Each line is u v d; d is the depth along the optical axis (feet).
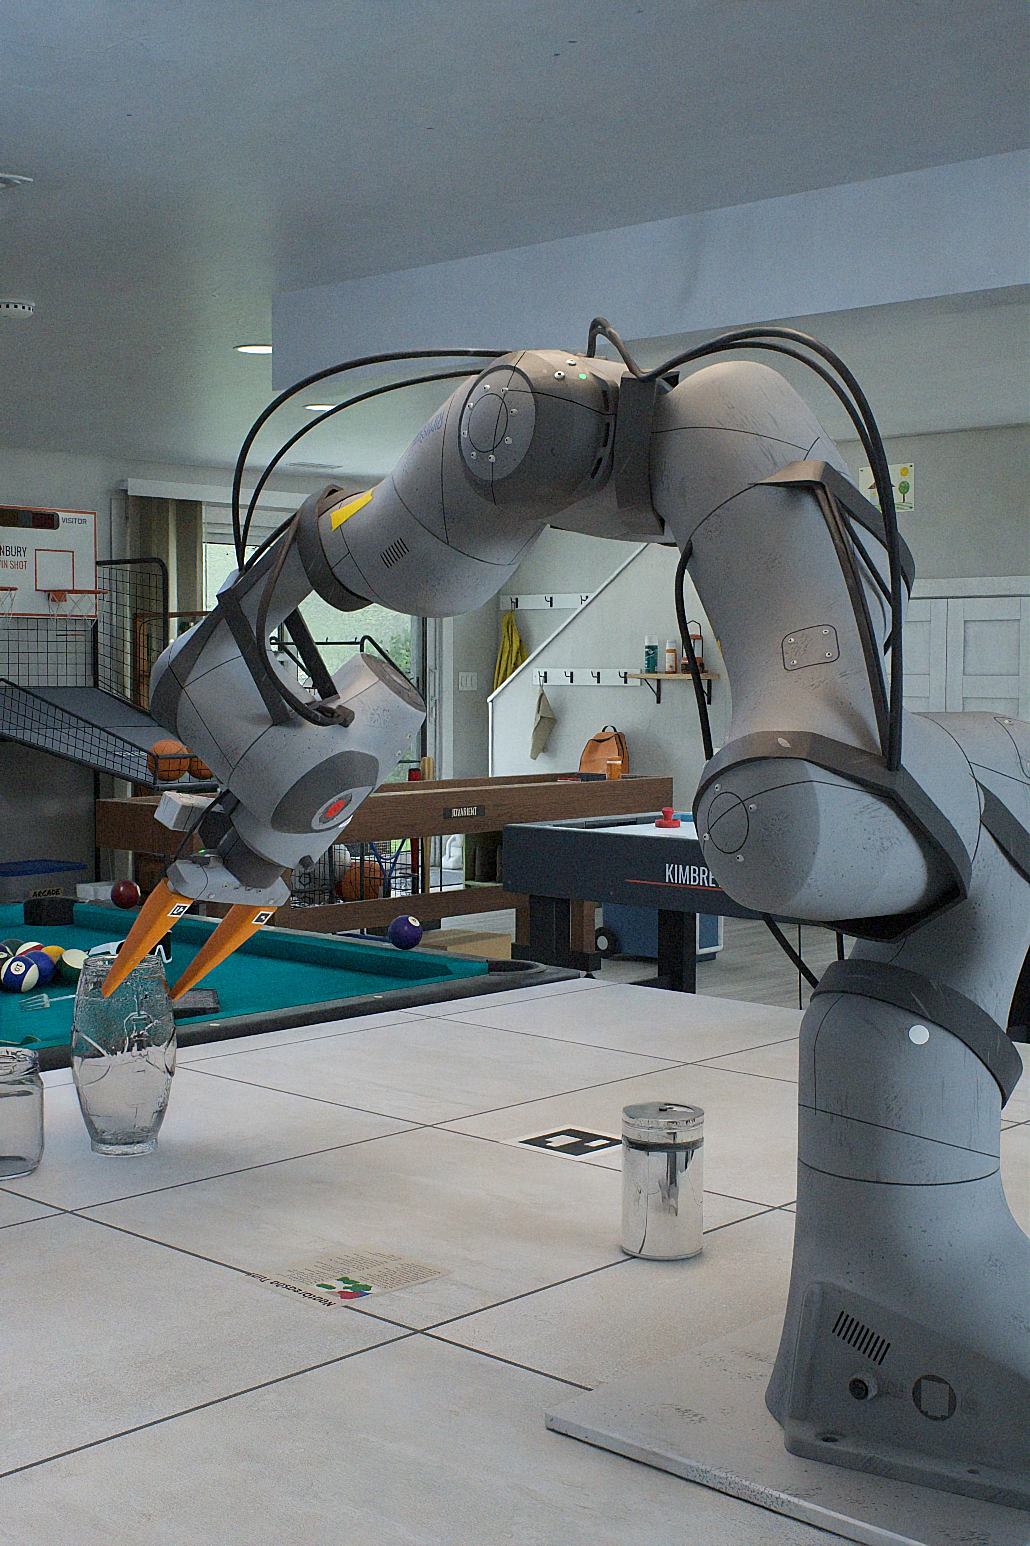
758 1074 6.600
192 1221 4.831
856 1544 3.064
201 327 20.430
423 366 17.308
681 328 15.351
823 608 3.443
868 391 24.985
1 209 15.167
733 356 22.211
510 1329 4.052
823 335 20.786
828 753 3.195
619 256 15.745
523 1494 3.245
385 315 17.609
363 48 11.182
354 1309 4.175
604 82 11.816
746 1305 4.210
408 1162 5.413
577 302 16.065
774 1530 3.113
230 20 10.705
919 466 29.707
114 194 14.671
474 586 4.360
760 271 14.820
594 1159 5.453
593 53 11.258
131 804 20.769
